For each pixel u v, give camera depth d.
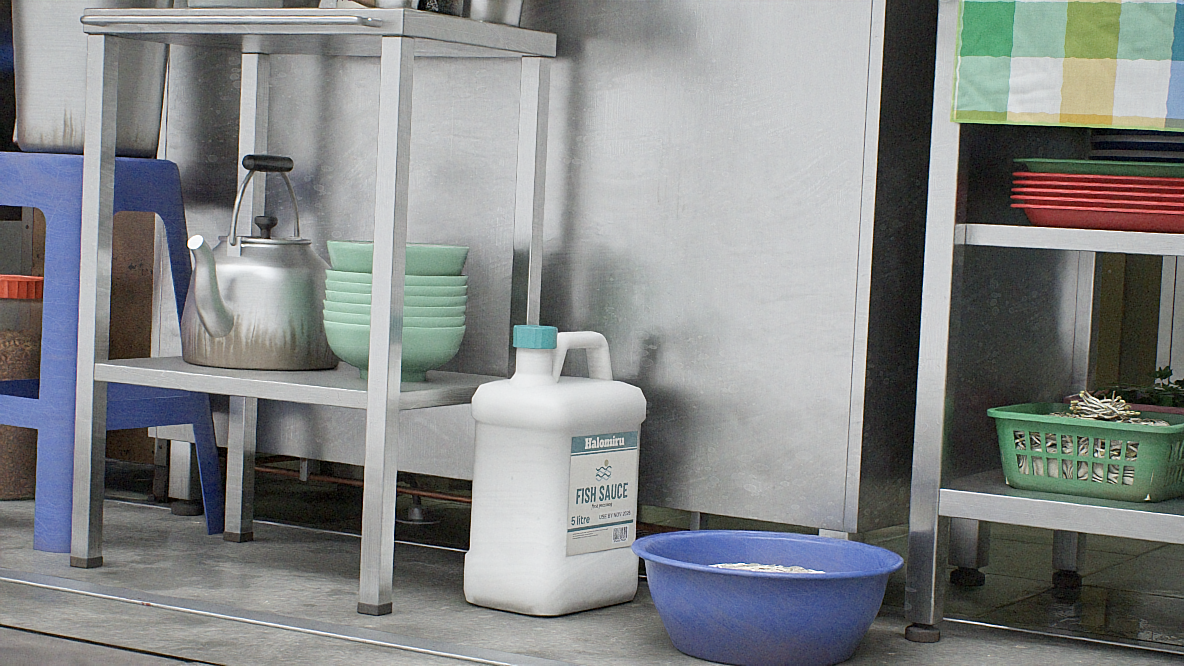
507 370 2.630
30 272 3.198
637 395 2.449
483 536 2.398
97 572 2.511
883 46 2.348
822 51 2.387
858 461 2.377
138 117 2.753
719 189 2.463
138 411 2.721
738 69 2.445
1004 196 2.467
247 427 2.757
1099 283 2.711
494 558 2.387
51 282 2.668
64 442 2.640
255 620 2.259
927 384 2.312
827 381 2.395
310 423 2.803
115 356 3.113
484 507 2.396
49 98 2.720
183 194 2.914
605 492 2.415
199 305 2.484
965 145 2.301
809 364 2.406
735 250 2.454
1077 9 2.212
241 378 2.414
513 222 2.620
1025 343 2.560
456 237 2.667
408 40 2.303
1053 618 2.503
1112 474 2.277
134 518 2.918
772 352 2.431
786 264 2.419
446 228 2.675
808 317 2.405
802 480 2.415
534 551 2.359
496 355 2.639
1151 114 2.171
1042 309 2.601
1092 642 2.372
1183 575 2.853
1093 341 2.707
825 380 2.396
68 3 2.700
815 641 2.149
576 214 2.570
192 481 2.955
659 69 2.502
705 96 2.470
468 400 2.452
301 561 2.647
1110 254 4.917
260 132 2.737
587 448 2.382
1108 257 4.919
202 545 2.729
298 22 2.302
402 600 2.427
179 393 2.874
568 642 2.242
